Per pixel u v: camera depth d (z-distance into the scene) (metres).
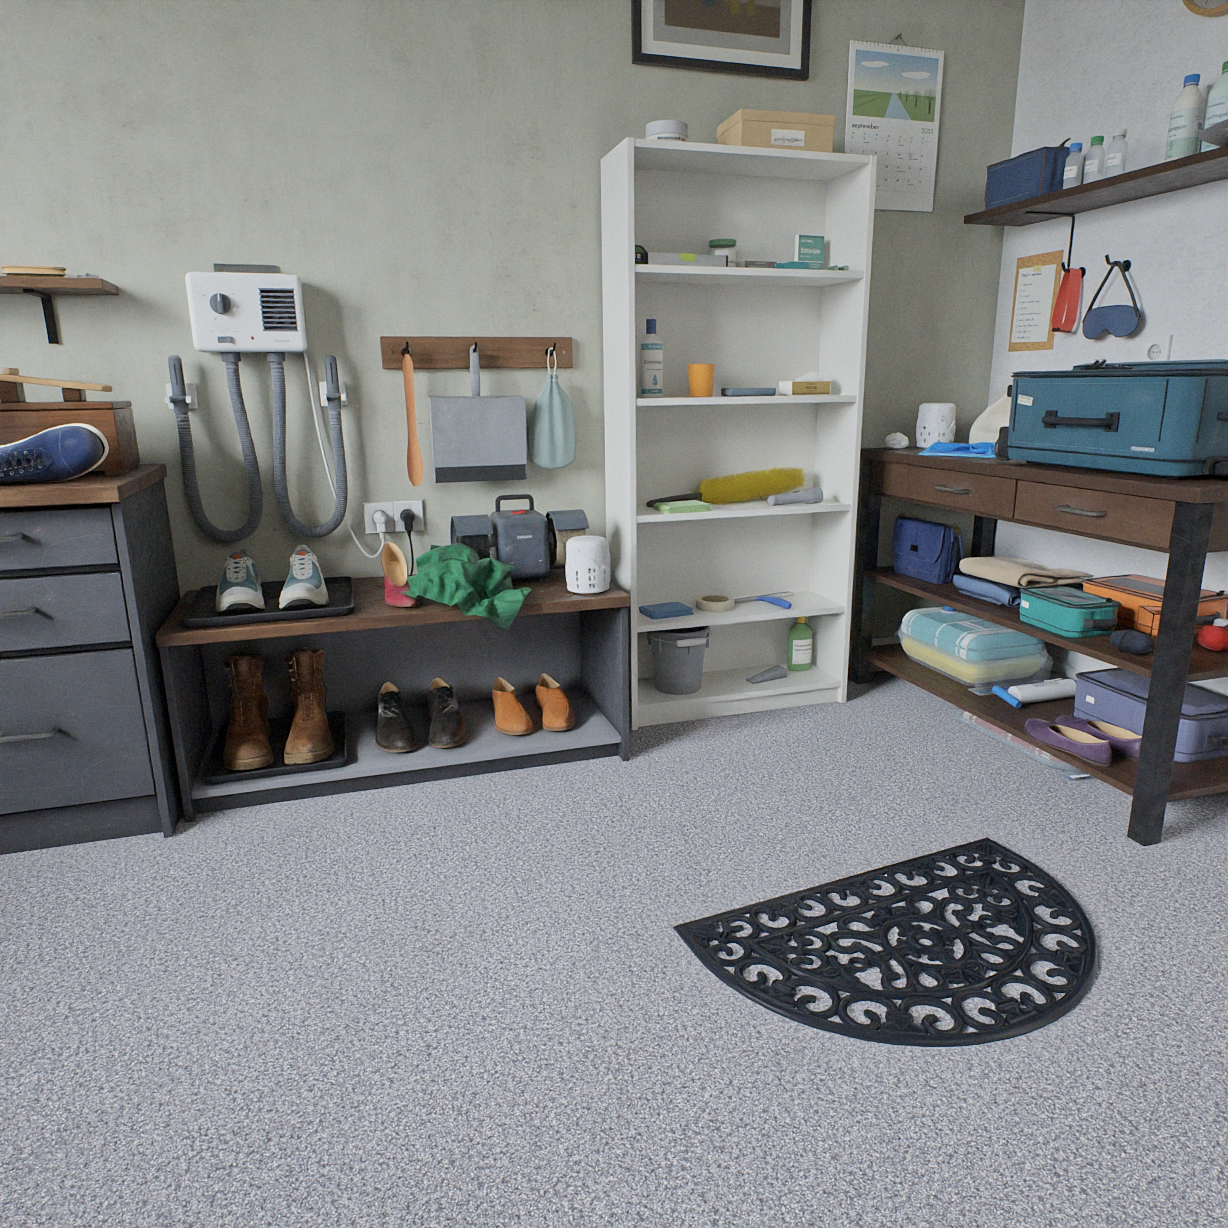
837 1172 1.089
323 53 2.073
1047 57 2.503
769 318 2.540
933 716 2.559
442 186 2.218
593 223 2.349
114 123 1.986
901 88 2.501
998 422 2.623
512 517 2.241
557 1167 1.100
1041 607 2.086
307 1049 1.300
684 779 2.171
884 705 2.650
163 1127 1.166
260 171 2.092
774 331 2.554
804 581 2.784
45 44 1.916
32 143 1.950
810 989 1.417
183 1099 1.211
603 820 1.972
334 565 2.360
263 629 1.915
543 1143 1.135
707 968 1.468
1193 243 2.134
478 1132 1.153
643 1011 1.371
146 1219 1.037
